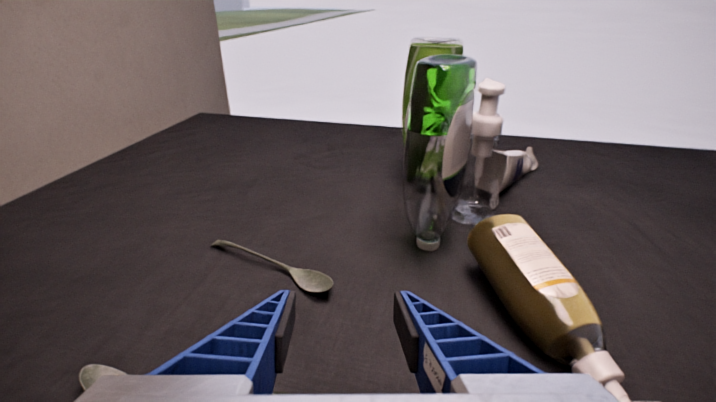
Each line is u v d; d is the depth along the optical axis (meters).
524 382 0.068
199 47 1.128
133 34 0.897
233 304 0.432
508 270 0.390
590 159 0.807
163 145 0.872
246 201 0.642
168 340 0.387
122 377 0.066
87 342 0.385
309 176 0.729
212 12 1.168
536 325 0.354
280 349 0.100
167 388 0.064
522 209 0.622
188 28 1.074
